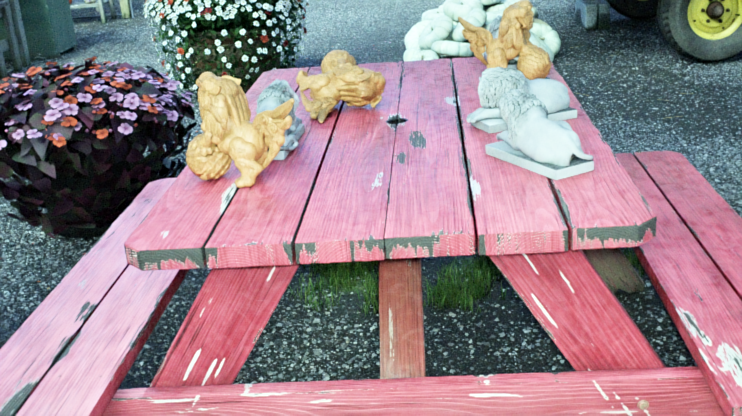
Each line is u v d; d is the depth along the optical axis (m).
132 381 2.486
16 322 2.887
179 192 1.721
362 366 2.465
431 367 2.440
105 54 7.821
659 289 1.974
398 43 7.248
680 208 2.368
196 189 1.731
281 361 2.531
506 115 1.734
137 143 3.360
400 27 7.988
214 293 1.705
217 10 5.321
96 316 2.011
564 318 1.686
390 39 7.435
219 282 1.696
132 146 3.336
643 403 1.692
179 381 1.775
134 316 1.997
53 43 7.741
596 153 1.760
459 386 1.704
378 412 1.732
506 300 2.786
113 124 3.237
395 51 6.924
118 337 1.907
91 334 1.929
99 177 3.406
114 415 1.765
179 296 2.983
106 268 2.270
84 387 1.720
